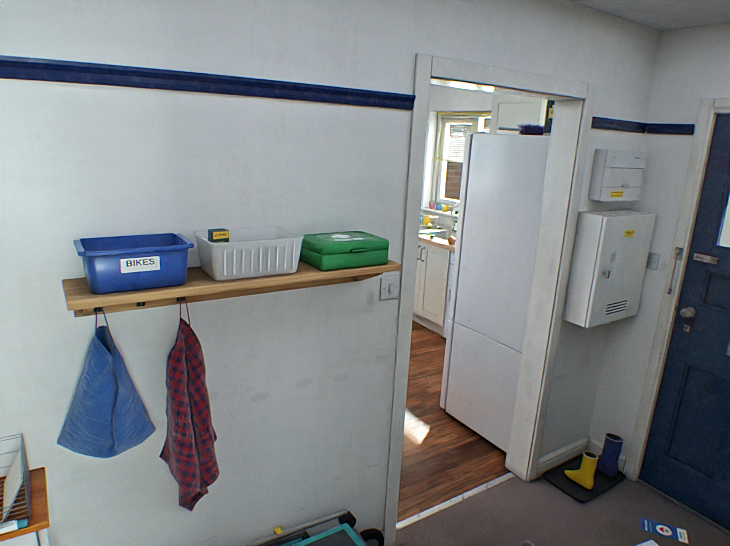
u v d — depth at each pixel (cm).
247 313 164.7
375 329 195.5
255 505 185.1
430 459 297.5
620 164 240.8
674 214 253.1
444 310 475.2
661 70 250.4
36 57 117.9
